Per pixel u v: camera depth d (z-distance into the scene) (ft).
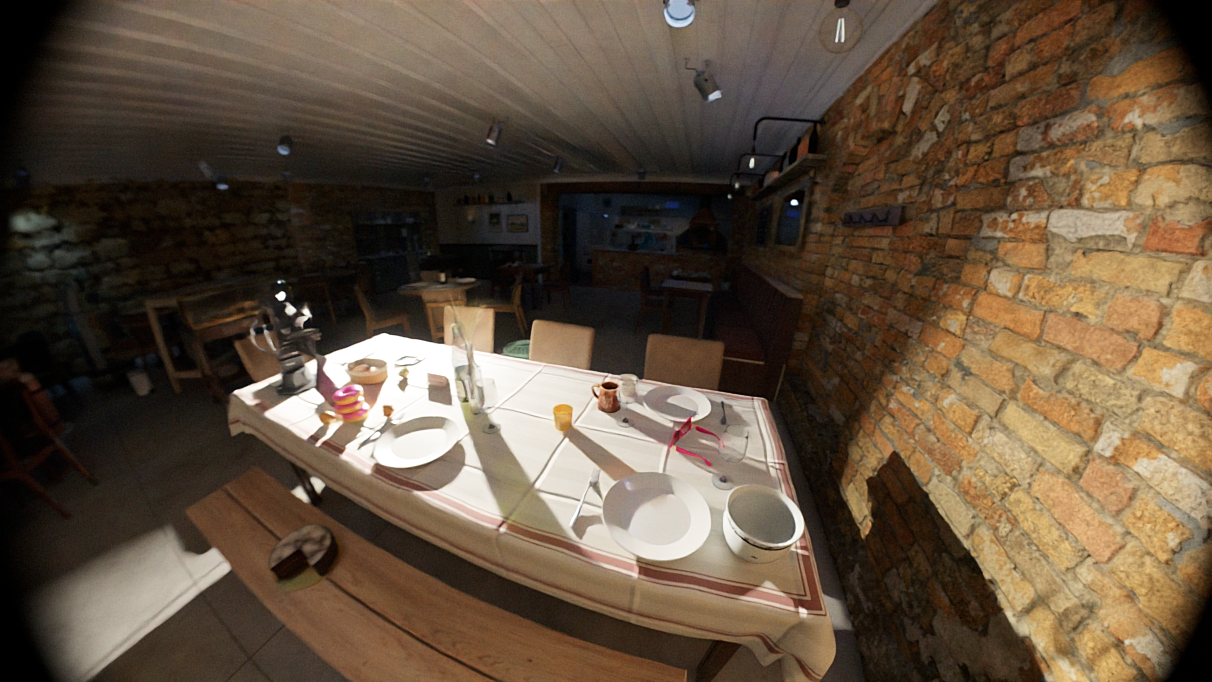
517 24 4.845
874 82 4.252
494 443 3.096
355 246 20.015
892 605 2.679
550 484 2.621
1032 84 1.552
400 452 2.804
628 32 5.145
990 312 2.195
